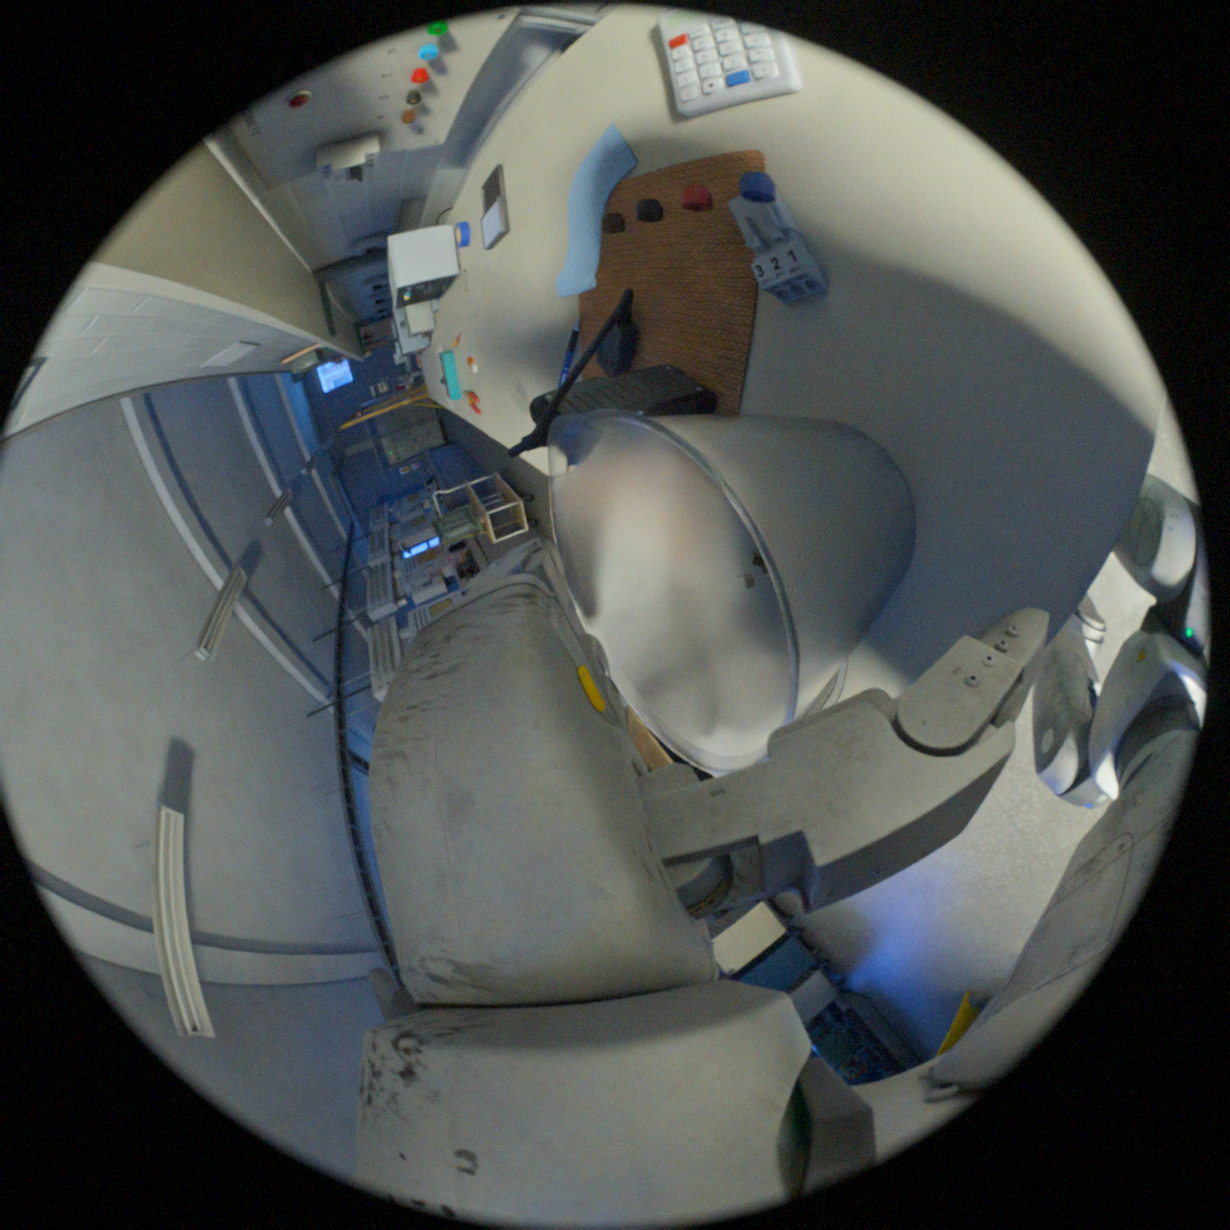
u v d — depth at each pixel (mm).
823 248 84
